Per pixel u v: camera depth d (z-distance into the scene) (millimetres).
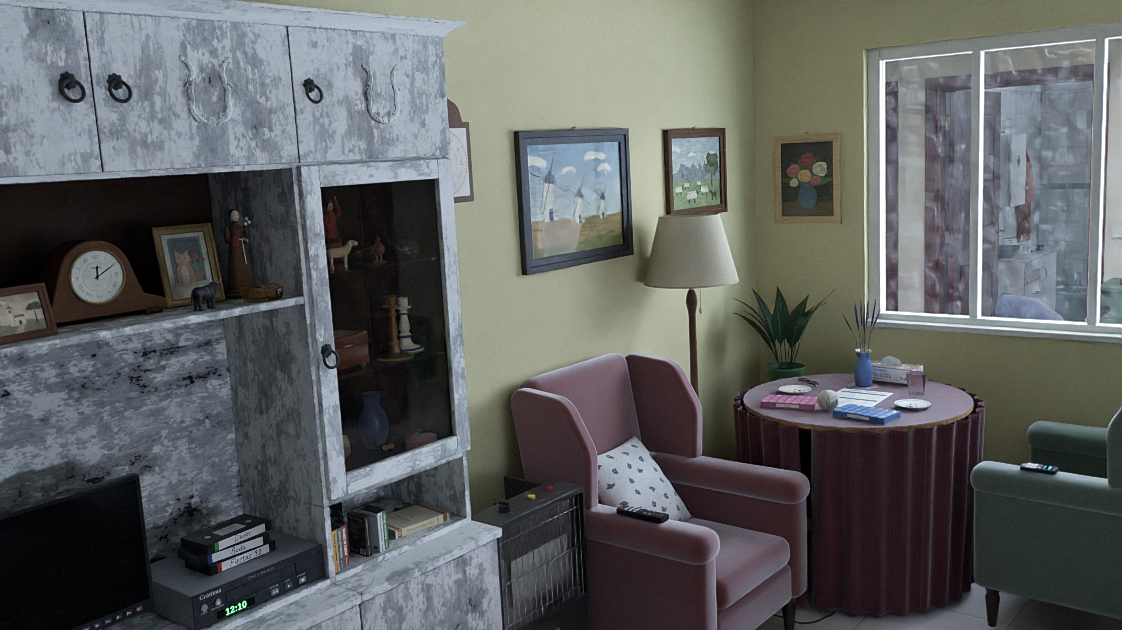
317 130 2423
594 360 3835
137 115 2075
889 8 4378
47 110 1936
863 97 4509
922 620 3776
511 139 3537
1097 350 4073
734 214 4765
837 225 4678
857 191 4593
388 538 2804
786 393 4230
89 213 2386
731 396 4844
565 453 3381
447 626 2756
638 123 4121
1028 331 4216
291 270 2459
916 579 3773
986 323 4372
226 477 2712
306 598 2487
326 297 2472
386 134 2589
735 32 4674
